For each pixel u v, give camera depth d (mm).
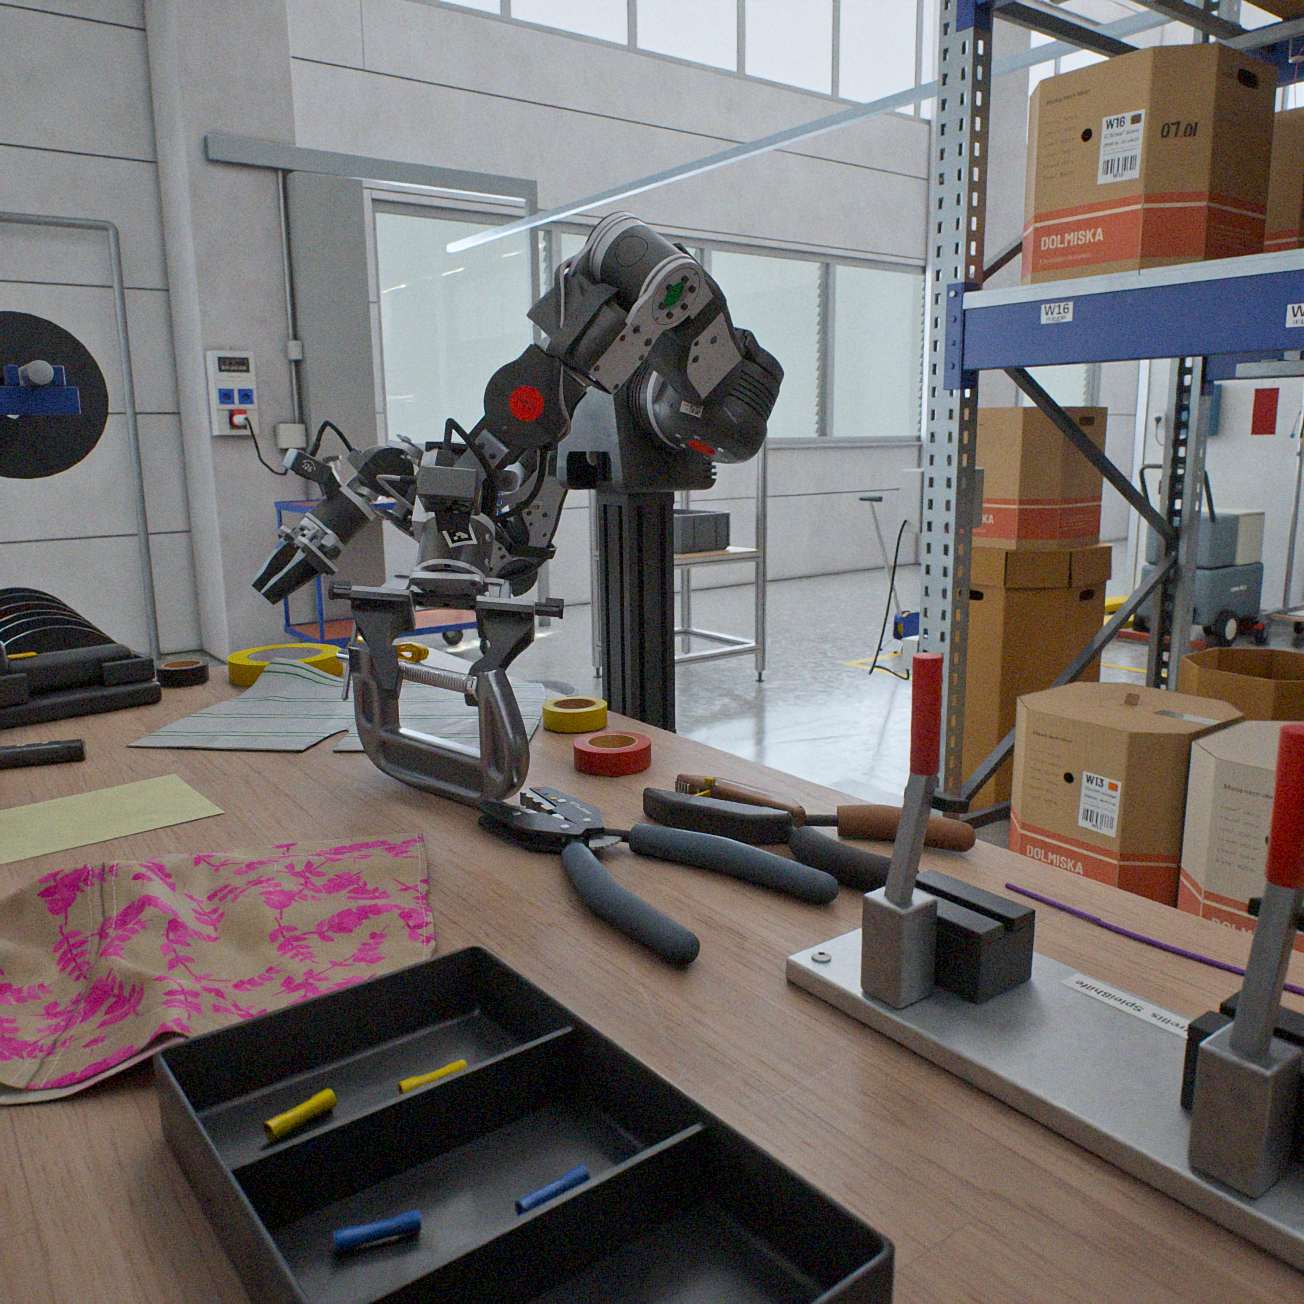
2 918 540
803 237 8078
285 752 899
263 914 559
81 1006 481
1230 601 5664
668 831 658
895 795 3145
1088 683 2552
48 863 667
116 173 5346
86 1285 330
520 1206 355
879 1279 292
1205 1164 355
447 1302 300
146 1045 441
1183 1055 425
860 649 5722
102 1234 352
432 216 6382
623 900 563
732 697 4716
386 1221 344
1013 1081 411
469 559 803
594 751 825
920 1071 438
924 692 453
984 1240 345
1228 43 2582
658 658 1194
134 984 476
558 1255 324
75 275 5309
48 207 5196
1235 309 1850
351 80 5955
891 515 9118
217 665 5530
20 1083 430
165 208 5421
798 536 8510
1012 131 8481
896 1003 462
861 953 477
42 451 1309
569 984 512
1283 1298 319
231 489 5383
